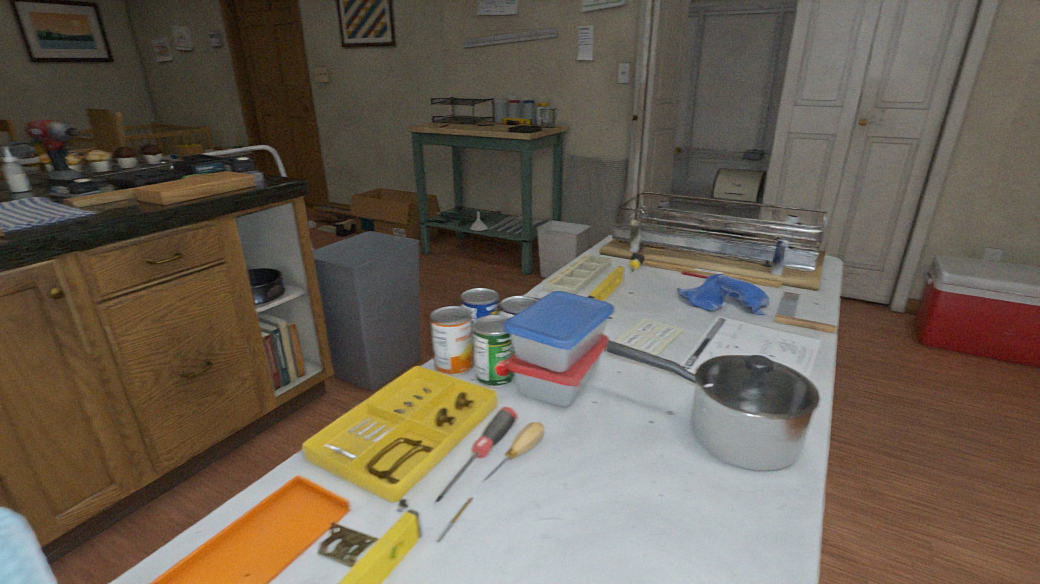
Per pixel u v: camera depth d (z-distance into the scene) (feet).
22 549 1.242
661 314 4.105
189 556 2.036
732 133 12.501
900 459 6.170
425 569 2.047
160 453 5.324
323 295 7.162
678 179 13.262
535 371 2.924
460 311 3.335
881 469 6.021
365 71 13.981
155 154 6.652
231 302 5.668
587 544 2.149
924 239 9.209
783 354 3.532
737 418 2.452
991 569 4.831
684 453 2.646
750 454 2.492
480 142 11.032
